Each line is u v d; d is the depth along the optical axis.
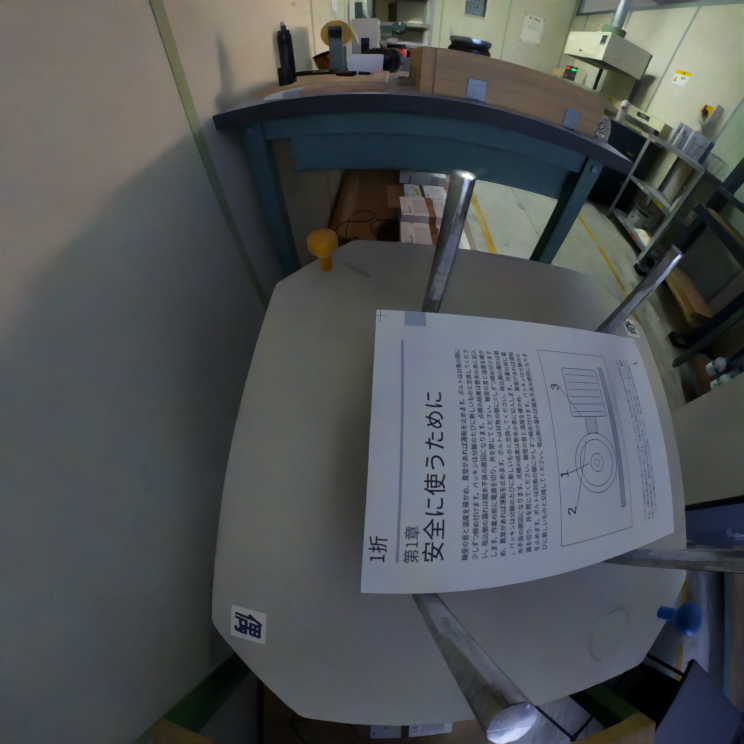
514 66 0.218
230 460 0.211
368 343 0.259
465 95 0.287
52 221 0.123
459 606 0.159
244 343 0.591
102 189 0.168
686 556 0.078
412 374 0.184
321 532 0.188
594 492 0.143
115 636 0.156
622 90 1.132
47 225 0.120
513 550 0.133
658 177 1.206
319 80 0.343
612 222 1.668
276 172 0.455
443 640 0.074
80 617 0.124
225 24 0.197
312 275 0.299
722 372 0.826
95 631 0.133
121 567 0.210
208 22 0.167
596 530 0.131
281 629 0.152
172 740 0.104
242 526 0.188
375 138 0.399
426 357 0.190
